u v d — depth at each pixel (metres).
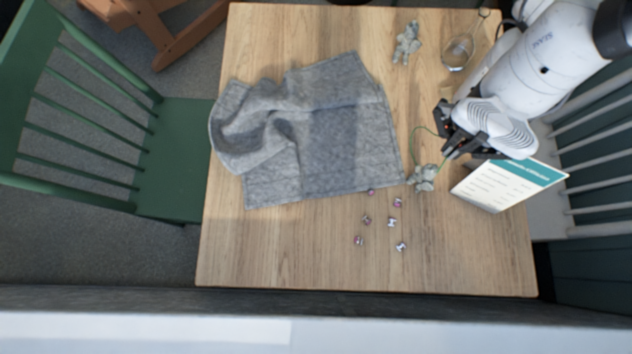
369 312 0.843
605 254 1.036
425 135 0.736
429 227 0.682
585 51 0.255
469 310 0.954
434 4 1.725
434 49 0.794
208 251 0.667
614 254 1.005
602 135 0.871
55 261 1.374
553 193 0.995
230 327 0.547
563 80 0.285
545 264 1.293
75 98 1.570
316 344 0.541
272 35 0.802
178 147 1.027
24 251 1.384
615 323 0.820
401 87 0.767
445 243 0.673
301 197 0.684
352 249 0.669
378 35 0.804
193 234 1.406
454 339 0.544
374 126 0.736
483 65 0.602
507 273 0.659
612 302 1.008
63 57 1.627
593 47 0.251
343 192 0.696
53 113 1.549
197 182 0.998
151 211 0.974
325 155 0.717
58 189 0.732
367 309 0.898
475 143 0.442
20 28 0.642
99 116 1.547
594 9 0.259
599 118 1.073
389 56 0.789
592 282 1.081
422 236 0.677
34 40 0.673
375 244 0.672
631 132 0.962
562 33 0.261
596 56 0.253
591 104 1.107
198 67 1.619
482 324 0.553
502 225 0.684
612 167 1.020
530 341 0.544
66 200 1.441
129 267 1.369
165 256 1.381
